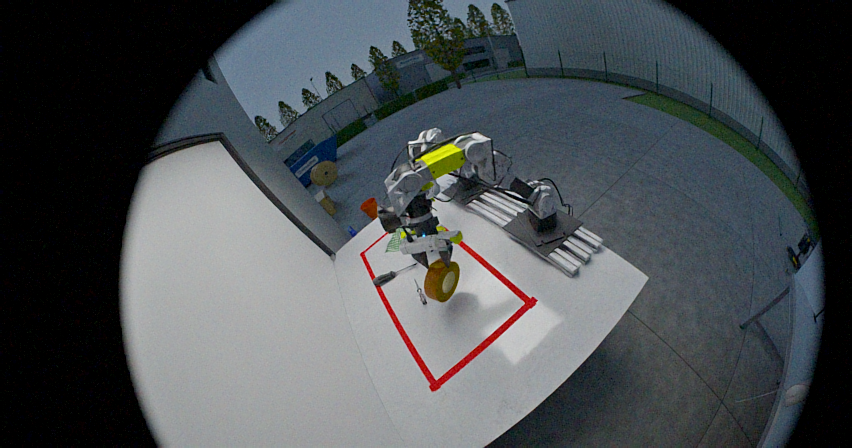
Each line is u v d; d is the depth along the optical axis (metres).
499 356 0.556
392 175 0.410
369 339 0.707
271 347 0.320
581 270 0.610
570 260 0.593
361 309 0.793
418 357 0.620
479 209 0.826
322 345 0.514
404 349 0.647
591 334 0.509
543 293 0.611
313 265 0.787
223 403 0.131
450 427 0.488
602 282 0.569
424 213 0.457
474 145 0.363
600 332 0.503
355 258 0.989
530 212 0.639
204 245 0.210
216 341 0.178
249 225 0.433
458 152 0.370
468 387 0.535
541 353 0.527
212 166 0.248
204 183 0.213
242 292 0.307
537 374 0.502
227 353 0.193
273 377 0.276
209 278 0.210
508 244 0.742
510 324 0.593
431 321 0.672
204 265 0.201
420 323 0.680
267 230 0.540
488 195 0.861
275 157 1.258
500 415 0.474
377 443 0.404
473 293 0.681
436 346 0.623
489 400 0.502
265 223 0.544
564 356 0.504
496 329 0.597
